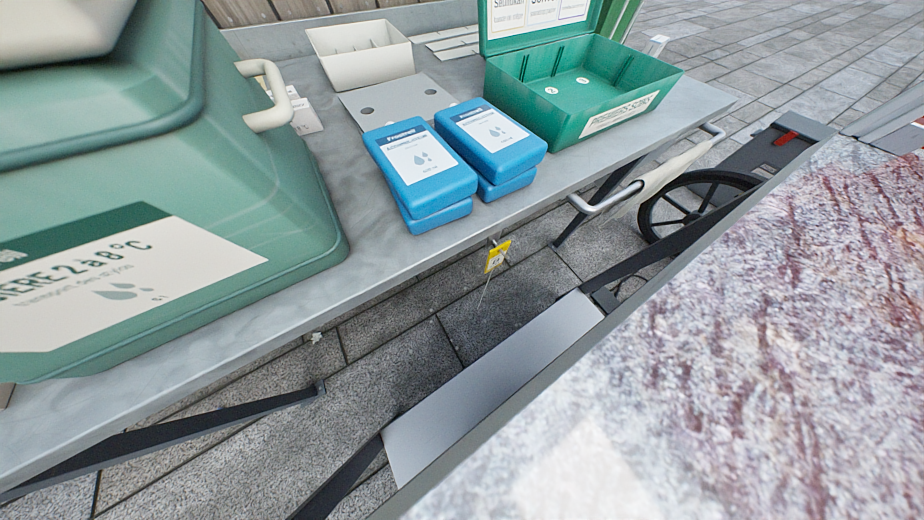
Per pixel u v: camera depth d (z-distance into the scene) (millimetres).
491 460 102
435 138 256
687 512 95
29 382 152
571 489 98
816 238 174
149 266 135
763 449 107
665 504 96
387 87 405
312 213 183
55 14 66
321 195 240
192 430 431
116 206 106
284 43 481
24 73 73
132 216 112
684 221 976
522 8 368
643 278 1072
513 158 242
